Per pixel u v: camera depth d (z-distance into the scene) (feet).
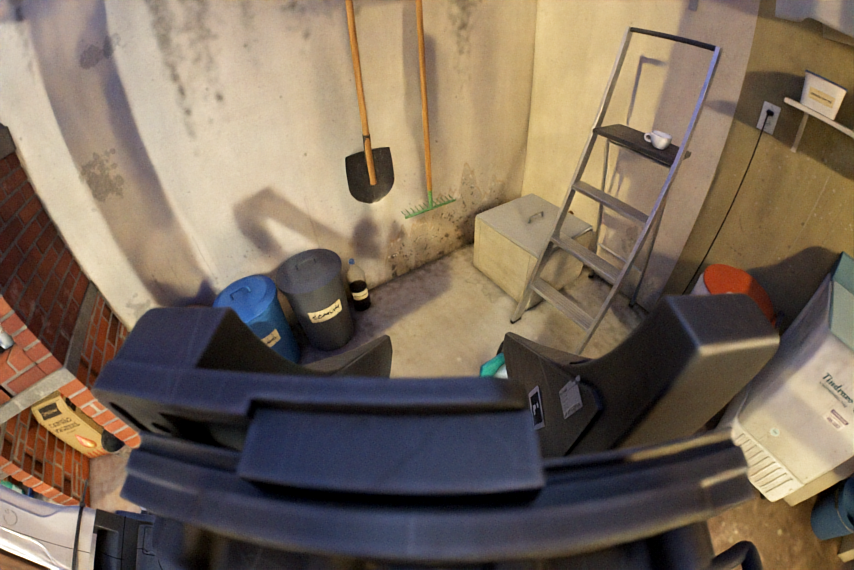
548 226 5.928
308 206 4.961
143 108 2.782
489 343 5.626
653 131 3.644
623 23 3.876
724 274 3.707
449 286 6.694
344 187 5.146
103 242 3.215
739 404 3.523
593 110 5.186
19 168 1.940
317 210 5.093
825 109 1.889
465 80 5.189
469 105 5.545
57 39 1.612
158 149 3.167
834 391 1.974
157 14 2.261
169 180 3.463
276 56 3.424
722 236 4.125
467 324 5.955
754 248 3.709
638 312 5.962
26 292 1.888
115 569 0.444
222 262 4.562
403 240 6.513
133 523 0.569
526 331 5.779
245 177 4.114
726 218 3.962
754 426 2.994
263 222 4.650
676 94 3.813
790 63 2.212
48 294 2.269
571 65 5.071
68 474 2.986
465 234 7.450
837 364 1.922
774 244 3.402
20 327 1.733
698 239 4.520
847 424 1.829
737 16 2.468
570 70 5.143
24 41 1.308
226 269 4.663
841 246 2.484
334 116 4.375
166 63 2.669
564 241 4.914
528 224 5.985
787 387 2.512
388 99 4.679
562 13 4.612
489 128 6.103
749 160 3.309
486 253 6.528
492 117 5.983
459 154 6.078
